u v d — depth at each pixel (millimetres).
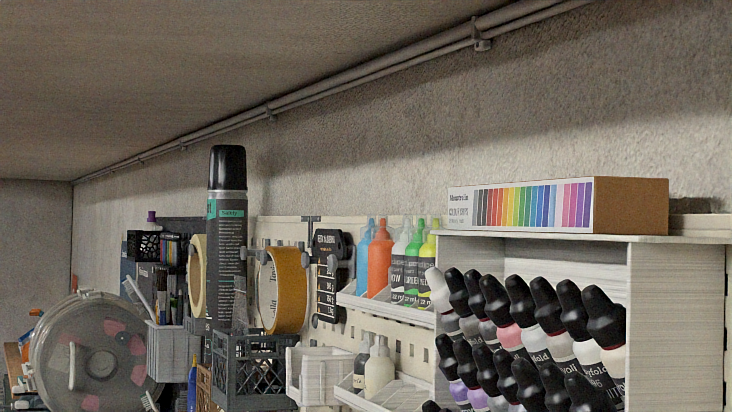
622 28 647
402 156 981
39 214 4479
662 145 606
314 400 997
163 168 2284
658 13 613
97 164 3102
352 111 1119
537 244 685
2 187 4434
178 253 1844
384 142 1026
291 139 1338
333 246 1047
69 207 4517
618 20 652
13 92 1408
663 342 505
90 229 3769
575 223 547
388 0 783
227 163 1375
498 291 612
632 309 500
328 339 1099
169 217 2054
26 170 3655
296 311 1148
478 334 665
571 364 562
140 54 1065
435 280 690
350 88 1127
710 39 569
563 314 541
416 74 955
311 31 917
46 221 4487
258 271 1280
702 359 512
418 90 949
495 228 642
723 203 555
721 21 561
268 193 1438
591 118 677
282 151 1377
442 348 678
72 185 4515
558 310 559
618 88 650
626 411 500
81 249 4081
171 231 2028
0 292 4428
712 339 514
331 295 1052
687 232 546
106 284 3244
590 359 536
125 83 1290
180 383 1891
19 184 4455
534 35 751
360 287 924
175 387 1937
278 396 1188
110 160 2883
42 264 4481
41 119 1775
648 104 620
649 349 503
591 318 513
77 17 878
